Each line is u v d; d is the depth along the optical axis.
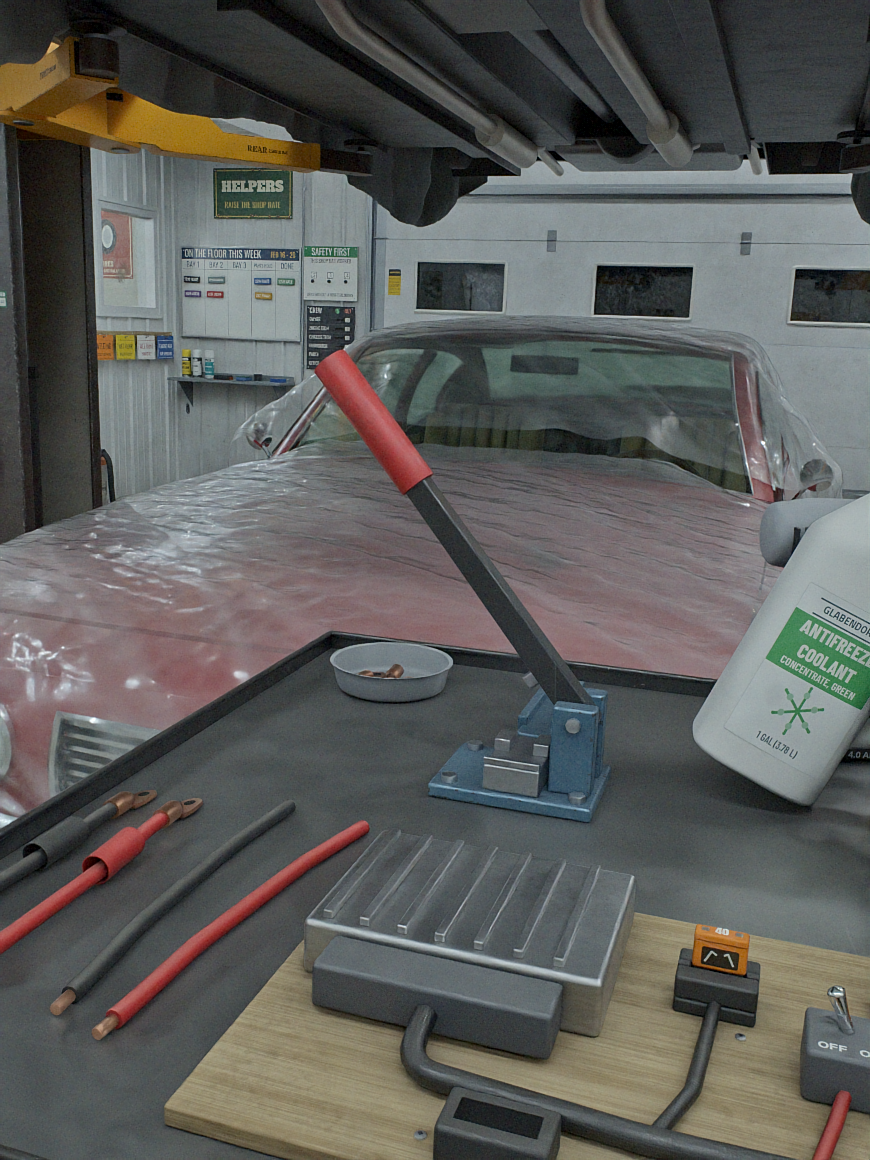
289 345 7.772
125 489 7.613
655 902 0.731
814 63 2.758
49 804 0.798
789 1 2.269
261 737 0.997
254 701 1.091
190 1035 0.576
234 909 0.681
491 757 0.865
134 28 2.647
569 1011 0.567
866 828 0.856
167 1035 0.576
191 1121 0.504
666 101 3.261
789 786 0.861
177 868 0.752
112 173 7.103
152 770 0.914
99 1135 0.503
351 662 1.184
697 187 6.597
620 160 4.425
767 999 0.607
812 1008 0.553
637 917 0.688
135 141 3.561
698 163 4.837
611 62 2.578
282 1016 0.576
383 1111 0.509
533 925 0.600
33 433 3.625
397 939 0.592
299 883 0.738
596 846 0.808
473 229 7.122
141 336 7.496
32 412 3.610
